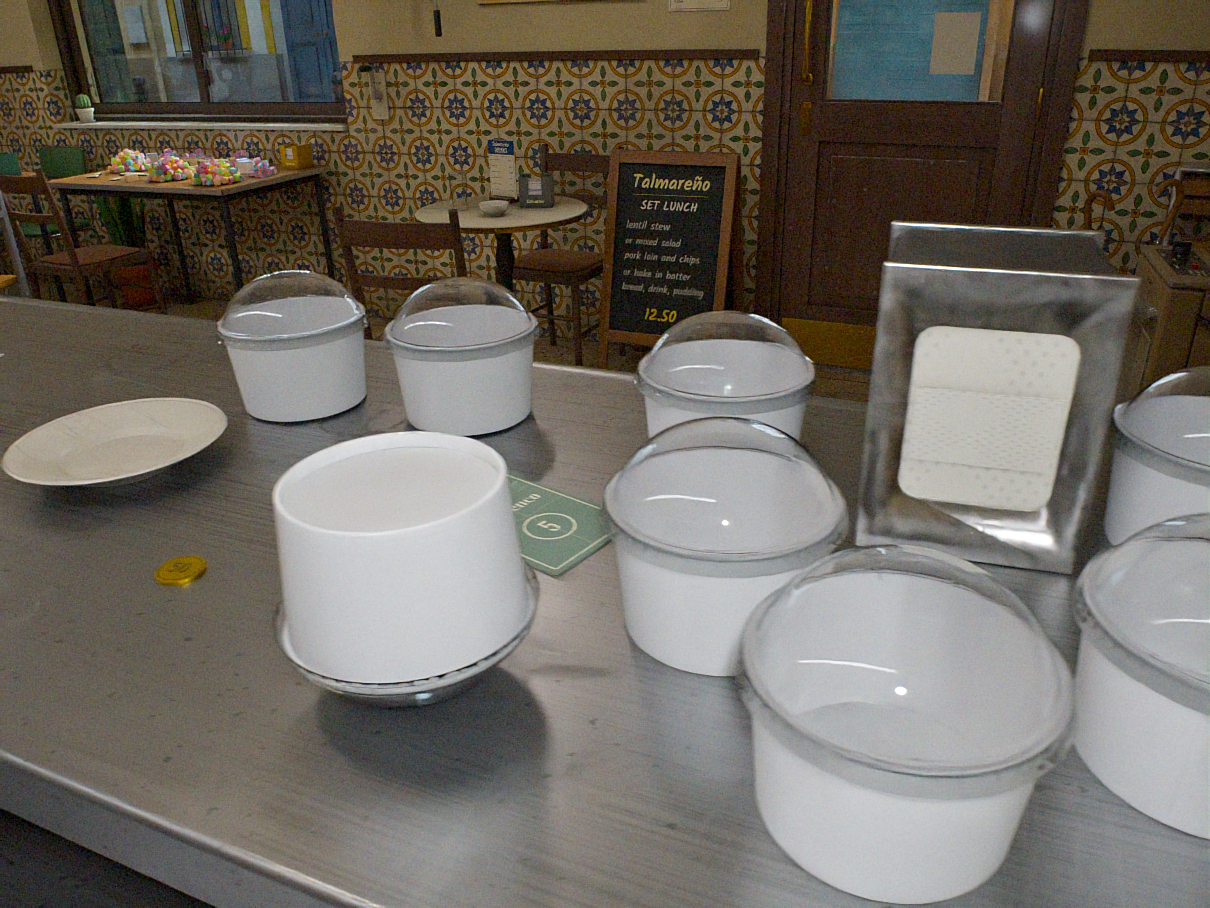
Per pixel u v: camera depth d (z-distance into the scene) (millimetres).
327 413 599
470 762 317
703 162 3313
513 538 331
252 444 567
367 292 4541
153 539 462
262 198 4559
